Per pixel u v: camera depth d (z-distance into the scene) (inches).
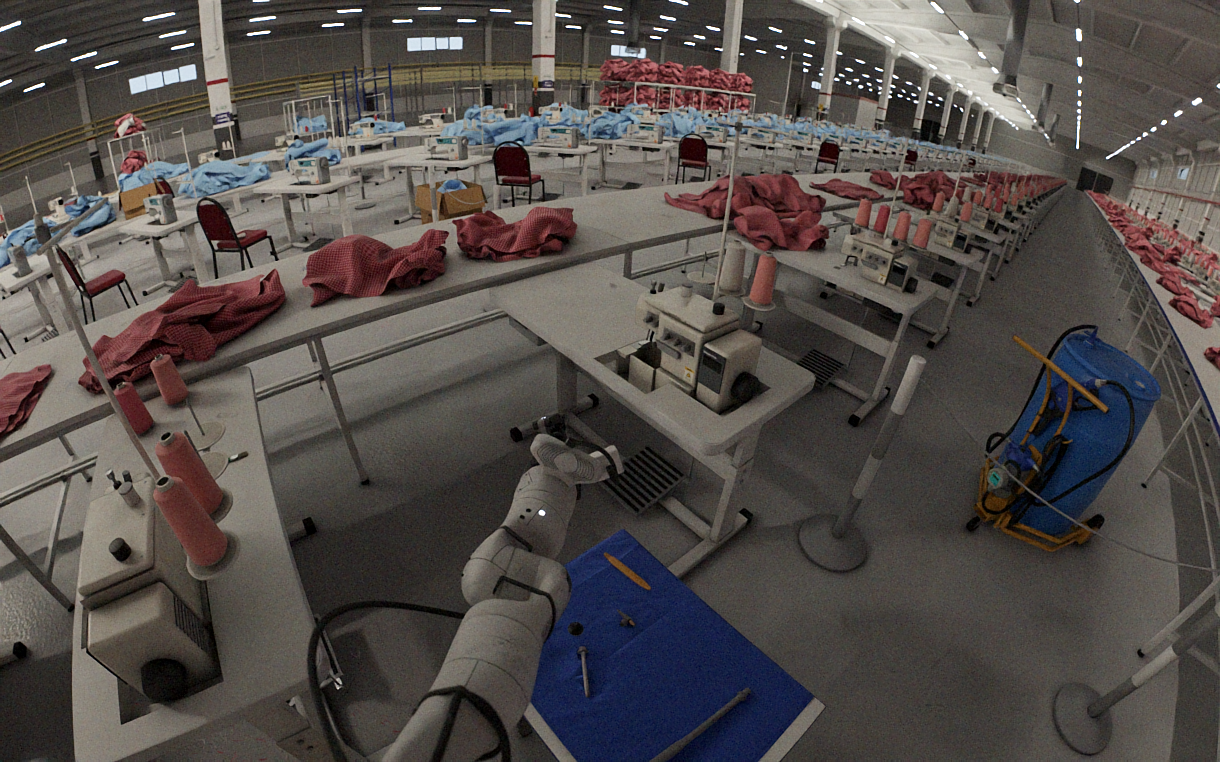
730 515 68.37
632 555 38.40
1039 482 59.30
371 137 279.02
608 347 61.85
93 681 19.36
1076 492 59.39
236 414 46.16
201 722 20.21
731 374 51.75
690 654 31.14
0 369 46.14
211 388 49.78
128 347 50.63
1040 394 65.54
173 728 19.19
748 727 26.47
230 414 46.06
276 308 64.12
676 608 34.36
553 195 245.54
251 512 35.42
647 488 78.36
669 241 101.21
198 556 21.97
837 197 155.25
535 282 78.56
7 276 92.53
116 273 115.37
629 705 27.88
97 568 20.35
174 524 20.53
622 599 34.91
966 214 121.26
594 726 26.55
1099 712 37.98
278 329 59.62
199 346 51.42
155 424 43.11
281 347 58.67
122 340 52.06
